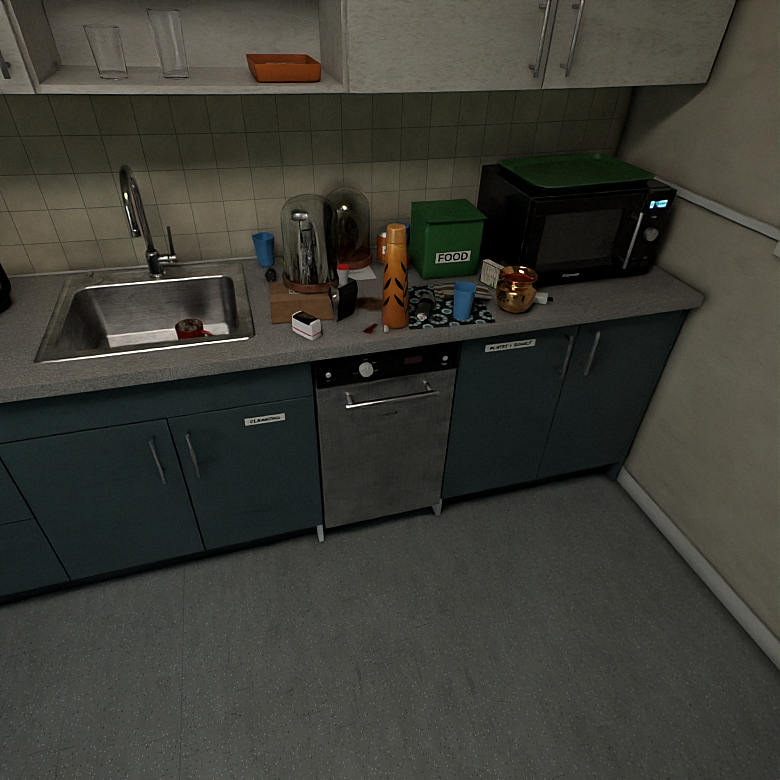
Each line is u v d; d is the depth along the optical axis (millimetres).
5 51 1153
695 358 1848
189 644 1721
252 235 1792
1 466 1433
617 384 1953
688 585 1945
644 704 1624
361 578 1921
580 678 1675
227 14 1470
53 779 1442
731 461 1774
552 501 2233
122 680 1634
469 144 1871
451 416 1809
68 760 1474
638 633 1796
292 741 1516
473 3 1339
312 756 1489
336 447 1726
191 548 1828
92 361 1365
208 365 1383
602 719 1587
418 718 1570
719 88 1625
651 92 1868
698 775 1490
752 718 1609
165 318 1791
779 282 1531
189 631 1754
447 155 1872
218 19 1471
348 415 1659
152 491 1630
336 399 1607
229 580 1902
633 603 1881
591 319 1671
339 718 1564
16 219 1623
